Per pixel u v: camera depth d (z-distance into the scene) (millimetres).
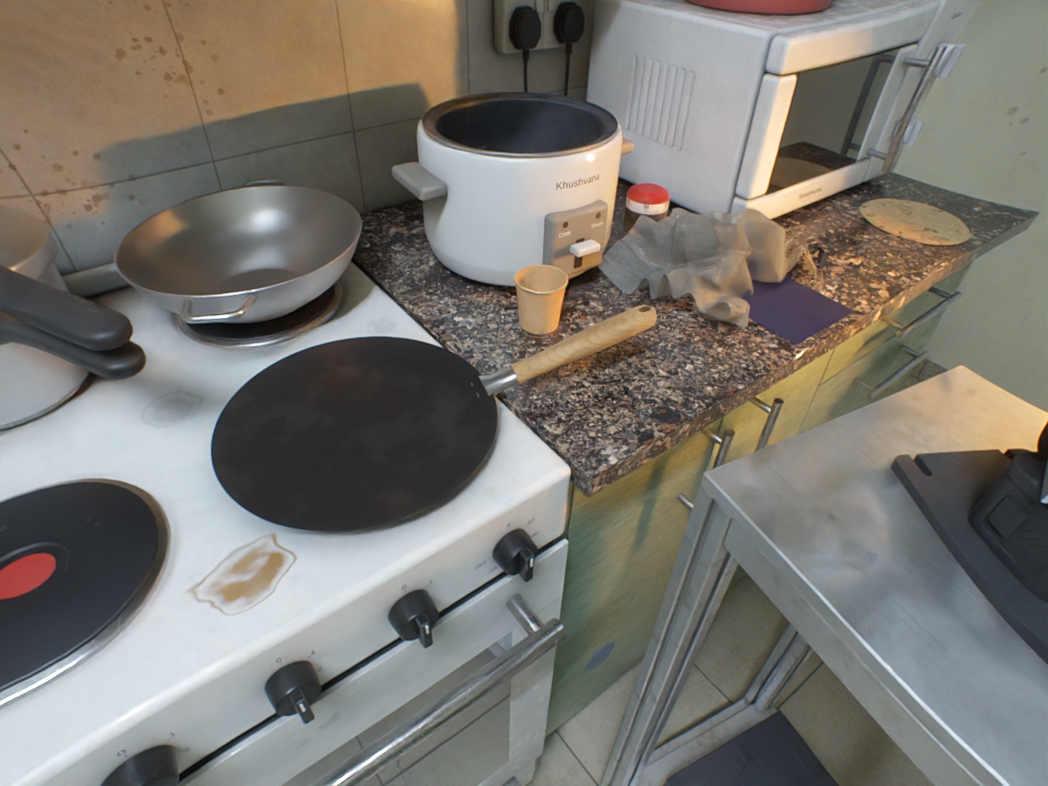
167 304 611
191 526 494
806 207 1000
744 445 864
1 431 571
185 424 584
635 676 1299
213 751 466
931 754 385
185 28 694
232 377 638
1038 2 1585
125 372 457
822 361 873
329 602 448
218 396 615
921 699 378
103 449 556
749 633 1377
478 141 855
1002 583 430
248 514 505
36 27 638
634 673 1304
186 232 753
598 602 850
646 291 792
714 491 513
